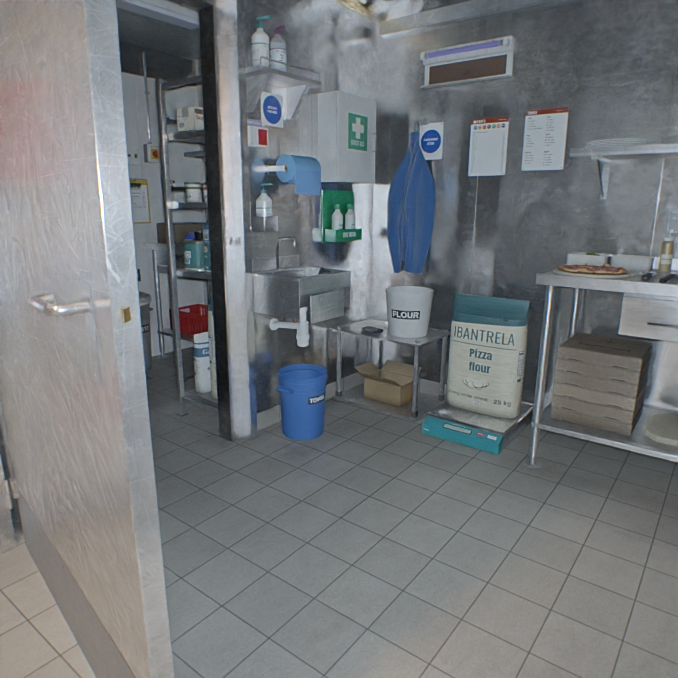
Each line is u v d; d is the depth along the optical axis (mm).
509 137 2777
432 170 3080
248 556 1819
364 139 2971
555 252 2746
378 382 3202
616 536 1930
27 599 1602
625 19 2358
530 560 1801
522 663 1387
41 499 1464
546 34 2571
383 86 3169
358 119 2900
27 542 1792
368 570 1752
